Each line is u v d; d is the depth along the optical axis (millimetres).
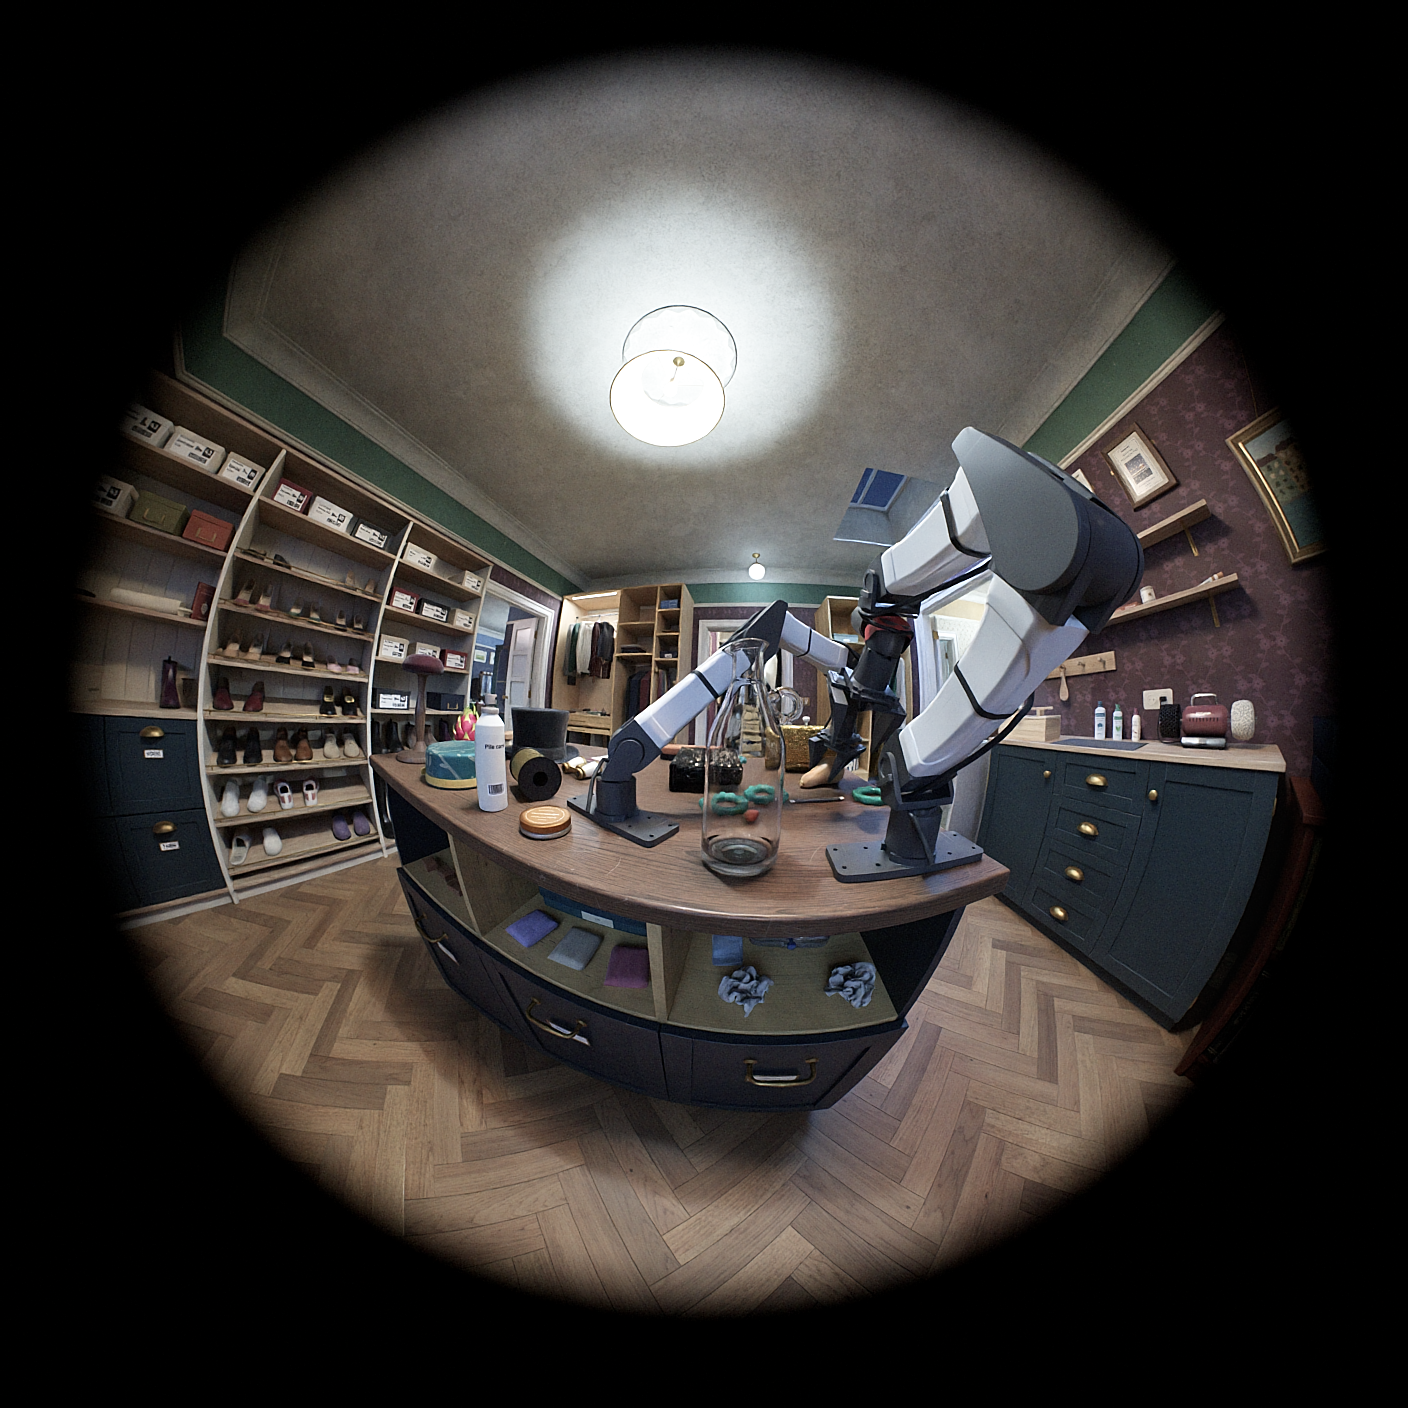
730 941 362
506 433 992
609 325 495
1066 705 588
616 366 739
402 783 261
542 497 1719
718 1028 173
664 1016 186
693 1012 202
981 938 412
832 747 506
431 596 1293
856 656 482
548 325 409
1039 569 56
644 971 269
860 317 358
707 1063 148
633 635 3255
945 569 170
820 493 1713
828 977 245
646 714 358
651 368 766
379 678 926
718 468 1579
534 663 2738
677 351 456
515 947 255
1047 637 67
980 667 124
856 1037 121
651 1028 171
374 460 514
